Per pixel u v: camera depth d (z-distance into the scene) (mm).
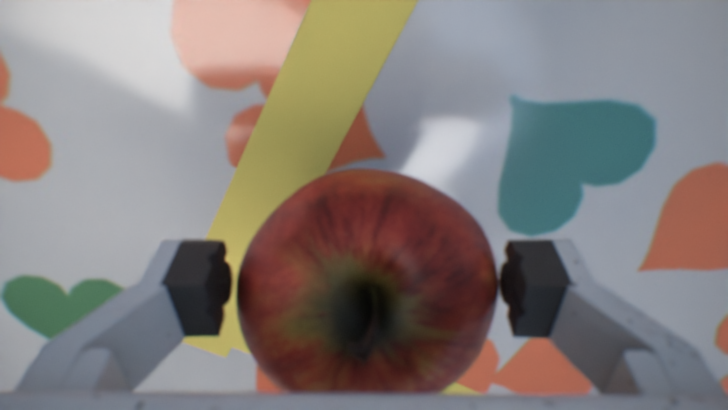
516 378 250
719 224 209
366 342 97
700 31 172
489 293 111
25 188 194
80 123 182
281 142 187
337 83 177
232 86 177
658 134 189
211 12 165
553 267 105
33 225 202
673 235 211
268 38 170
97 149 187
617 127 188
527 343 239
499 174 196
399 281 108
